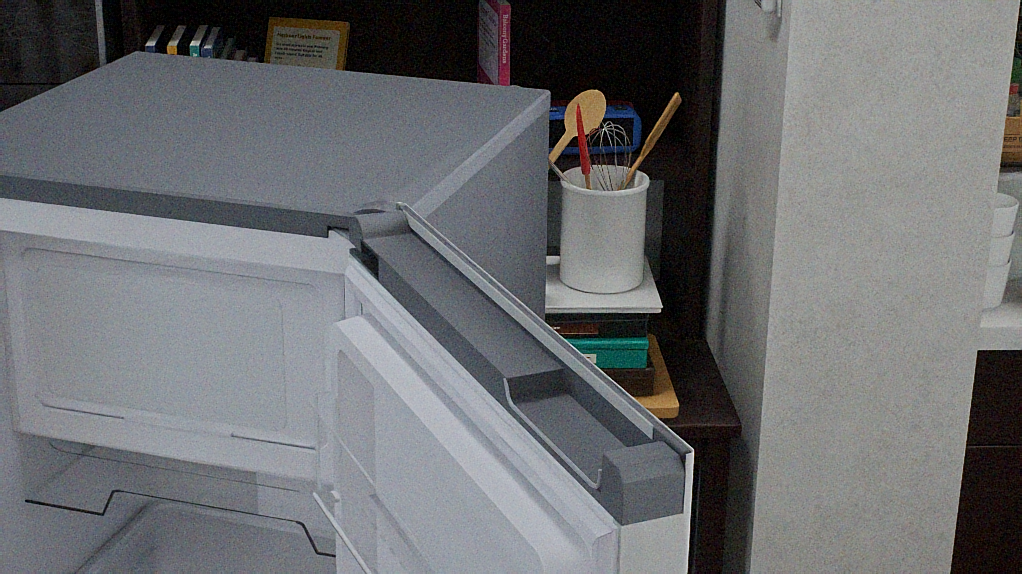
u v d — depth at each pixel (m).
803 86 2.180
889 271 2.281
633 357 2.373
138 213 1.613
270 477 2.123
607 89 2.899
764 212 2.316
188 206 1.594
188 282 1.749
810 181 2.227
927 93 2.193
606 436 1.171
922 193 2.243
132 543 2.178
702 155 2.649
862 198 2.240
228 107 1.867
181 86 1.947
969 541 2.562
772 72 2.256
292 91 1.933
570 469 1.135
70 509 1.895
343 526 1.552
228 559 2.226
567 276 2.401
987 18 2.161
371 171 1.661
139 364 1.802
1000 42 2.174
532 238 1.959
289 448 1.773
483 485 1.207
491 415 1.241
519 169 1.875
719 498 2.423
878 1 2.145
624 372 2.382
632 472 1.068
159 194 1.599
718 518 2.435
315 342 1.724
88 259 1.772
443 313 1.327
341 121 1.822
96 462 2.065
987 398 2.475
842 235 2.258
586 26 2.857
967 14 2.158
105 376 1.821
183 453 1.816
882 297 2.294
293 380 1.751
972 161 2.230
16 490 1.902
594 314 2.356
